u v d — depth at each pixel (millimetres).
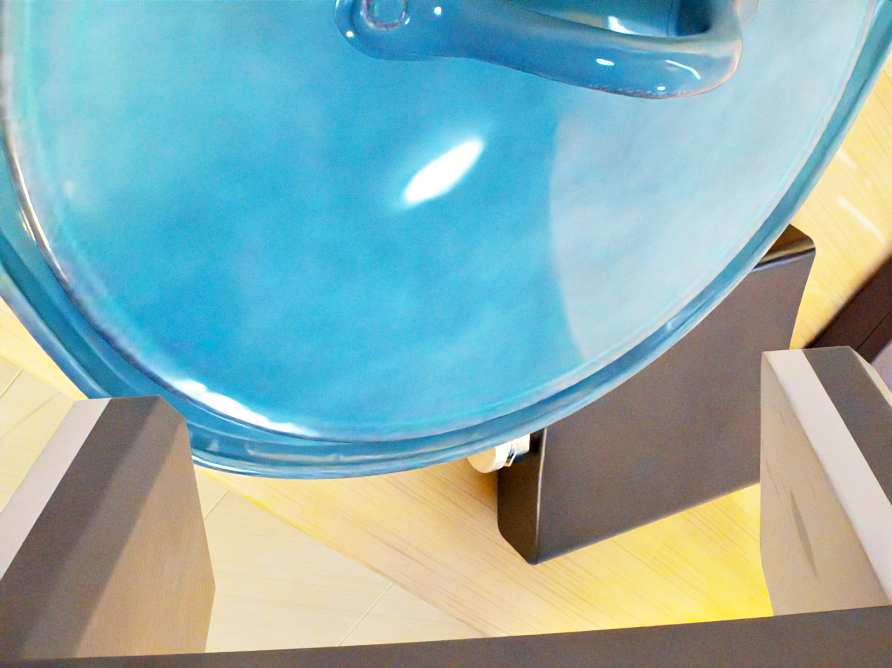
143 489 114
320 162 293
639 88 272
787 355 125
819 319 559
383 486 485
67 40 266
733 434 522
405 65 286
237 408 330
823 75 369
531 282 340
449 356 346
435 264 321
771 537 129
